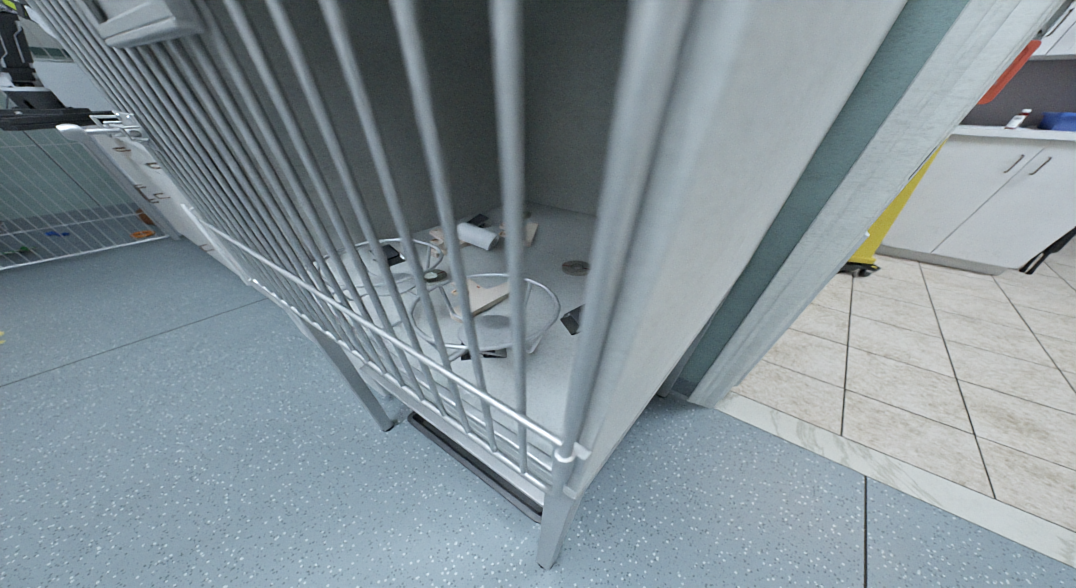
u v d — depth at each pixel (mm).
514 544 732
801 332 1416
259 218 280
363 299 493
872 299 1662
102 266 1812
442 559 706
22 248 1940
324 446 924
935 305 1624
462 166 737
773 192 278
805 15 80
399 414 1020
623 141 64
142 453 896
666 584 677
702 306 300
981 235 1809
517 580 678
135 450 903
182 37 367
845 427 1009
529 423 177
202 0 129
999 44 399
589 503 808
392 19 506
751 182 149
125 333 1328
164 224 2058
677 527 766
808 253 642
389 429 966
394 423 992
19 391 1069
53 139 2147
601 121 705
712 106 66
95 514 767
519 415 181
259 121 160
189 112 222
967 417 1050
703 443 953
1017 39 391
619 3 570
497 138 774
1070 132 1466
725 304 821
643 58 55
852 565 710
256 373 1155
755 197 192
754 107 86
